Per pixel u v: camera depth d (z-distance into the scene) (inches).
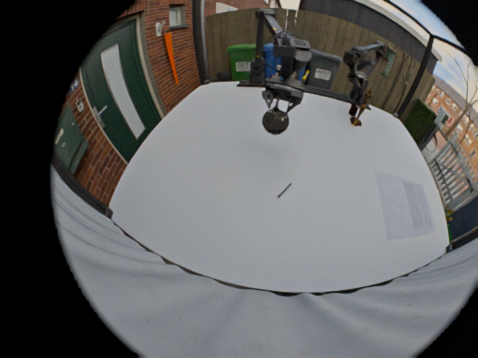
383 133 27.39
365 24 39.58
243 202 15.77
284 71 11.19
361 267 12.07
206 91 32.55
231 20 46.39
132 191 14.44
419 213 15.95
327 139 23.03
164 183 16.00
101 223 6.50
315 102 30.85
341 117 28.14
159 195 14.92
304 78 49.22
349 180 18.59
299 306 7.47
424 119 66.33
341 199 16.85
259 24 17.05
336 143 22.70
